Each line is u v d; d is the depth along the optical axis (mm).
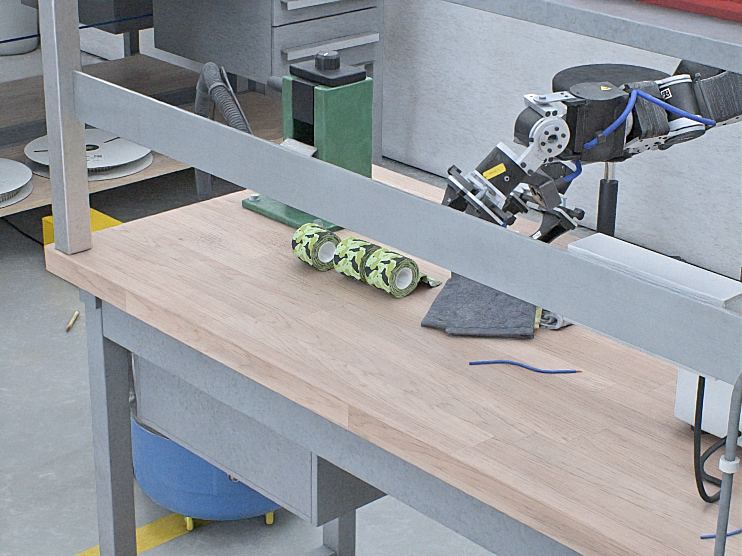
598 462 1766
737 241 4499
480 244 1700
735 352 1483
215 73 3045
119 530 2503
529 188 2153
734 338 1480
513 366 1988
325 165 1860
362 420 1885
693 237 4611
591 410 1881
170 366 2248
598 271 1585
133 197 5126
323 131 2389
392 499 3406
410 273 2180
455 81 5171
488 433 1825
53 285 4456
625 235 4801
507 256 1674
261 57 4785
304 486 2167
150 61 5896
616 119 2110
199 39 4993
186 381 2227
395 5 5289
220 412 2275
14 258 4637
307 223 2408
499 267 1688
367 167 2472
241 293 2190
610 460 1770
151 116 2102
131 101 2129
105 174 4710
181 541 3243
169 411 2378
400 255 2176
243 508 3168
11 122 5182
